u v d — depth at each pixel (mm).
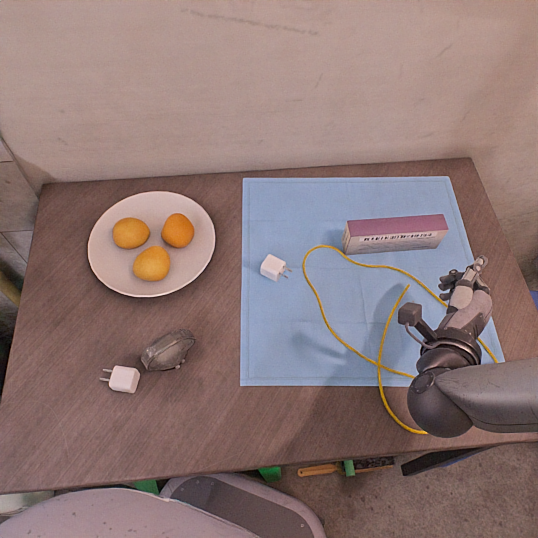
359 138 820
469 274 571
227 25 614
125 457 606
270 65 673
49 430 621
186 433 622
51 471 596
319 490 1261
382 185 847
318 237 786
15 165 786
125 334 692
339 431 627
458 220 809
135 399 644
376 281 745
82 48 623
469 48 681
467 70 715
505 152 891
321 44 652
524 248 1238
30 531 191
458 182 855
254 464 604
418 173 864
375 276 749
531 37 675
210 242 759
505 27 657
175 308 715
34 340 685
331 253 770
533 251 1258
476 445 623
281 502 1025
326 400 647
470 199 835
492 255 775
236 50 647
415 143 845
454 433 454
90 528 196
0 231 941
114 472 596
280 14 608
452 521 1229
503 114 804
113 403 641
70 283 735
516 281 750
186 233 740
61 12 578
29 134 741
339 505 1243
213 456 608
